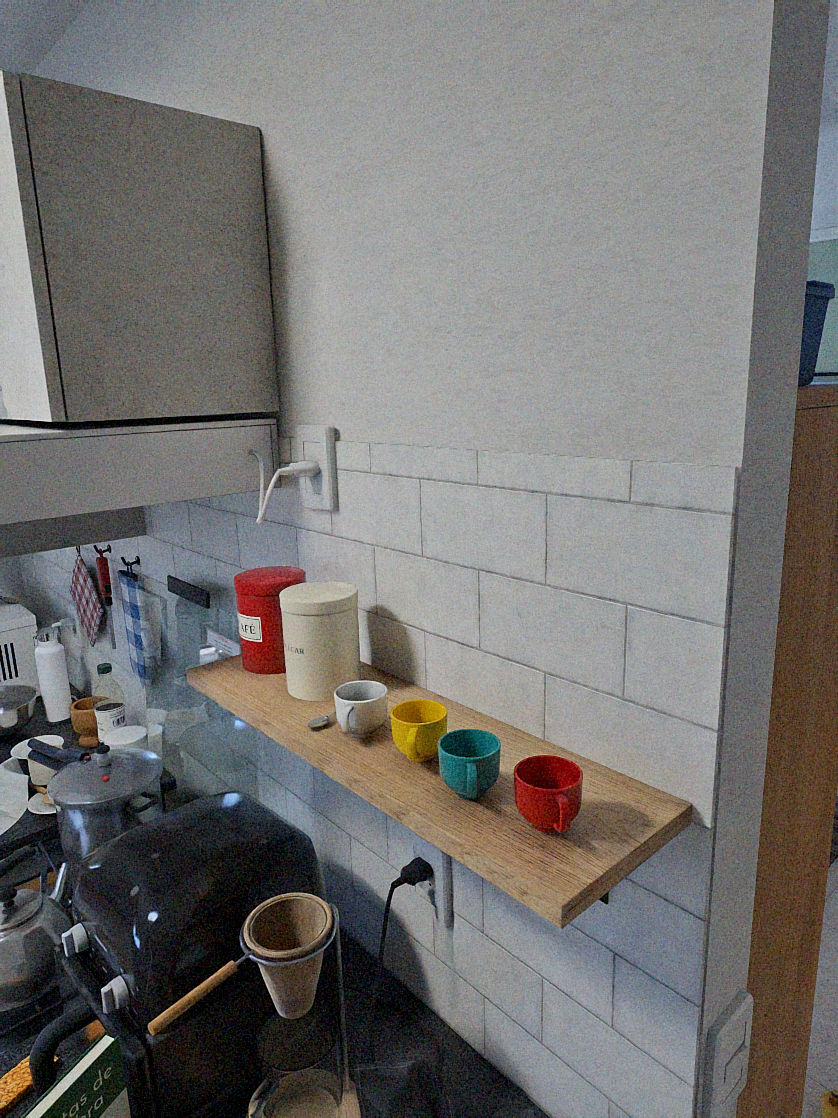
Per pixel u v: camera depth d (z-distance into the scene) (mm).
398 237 870
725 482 613
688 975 728
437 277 833
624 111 631
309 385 1064
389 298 901
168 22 1188
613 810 681
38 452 913
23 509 911
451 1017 1055
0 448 884
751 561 648
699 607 650
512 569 813
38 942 1138
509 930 924
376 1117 927
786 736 813
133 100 924
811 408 726
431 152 807
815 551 788
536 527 776
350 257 944
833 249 3832
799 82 576
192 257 1004
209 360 1042
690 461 641
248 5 1016
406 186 845
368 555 1013
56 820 1599
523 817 650
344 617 927
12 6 1407
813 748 879
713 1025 749
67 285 905
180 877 927
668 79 598
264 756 1373
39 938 1141
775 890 864
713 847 691
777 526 675
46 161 870
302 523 1129
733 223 579
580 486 724
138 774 1469
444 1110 909
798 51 567
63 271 900
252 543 1263
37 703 2208
